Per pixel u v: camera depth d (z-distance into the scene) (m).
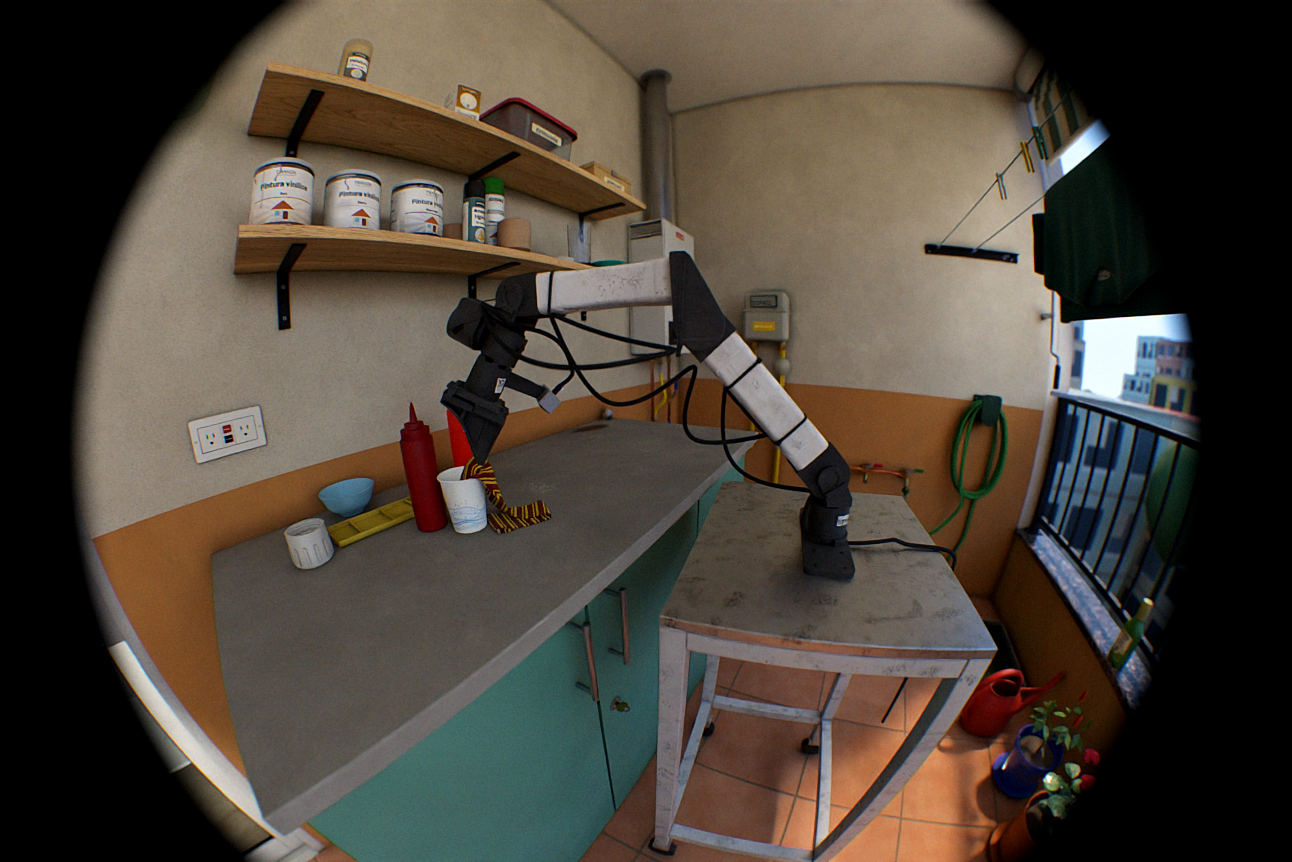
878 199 1.266
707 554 0.507
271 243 0.339
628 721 0.673
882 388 1.492
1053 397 1.041
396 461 0.751
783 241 1.553
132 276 0.219
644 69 1.220
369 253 0.515
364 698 0.235
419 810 0.248
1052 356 1.008
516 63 0.769
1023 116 0.727
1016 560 1.177
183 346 0.331
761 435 0.518
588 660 0.451
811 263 1.517
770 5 0.750
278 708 0.194
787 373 1.714
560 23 0.843
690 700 1.142
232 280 0.386
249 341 0.439
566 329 1.203
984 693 0.750
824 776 0.641
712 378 1.922
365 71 0.365
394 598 0.379
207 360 0.375
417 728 0.229
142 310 0.250
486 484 0.534
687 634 0.383
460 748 0.306
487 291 0.907
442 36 0.550
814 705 1.047
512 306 0.463
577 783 0.521
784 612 0.376
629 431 1.215
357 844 0.178
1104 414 0.696
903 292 1.334
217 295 0.368
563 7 0.798
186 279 0.310
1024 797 0.435
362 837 0.185
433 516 0.546
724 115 1.481
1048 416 1.071
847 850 0.537
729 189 1.602
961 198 1.059
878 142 1.170
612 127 1.223
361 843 0.182
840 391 1.601
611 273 0.448
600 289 0.456
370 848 0.188
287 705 0.201
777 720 1.015
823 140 1.296
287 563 0.415
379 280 0.648
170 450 0.329
